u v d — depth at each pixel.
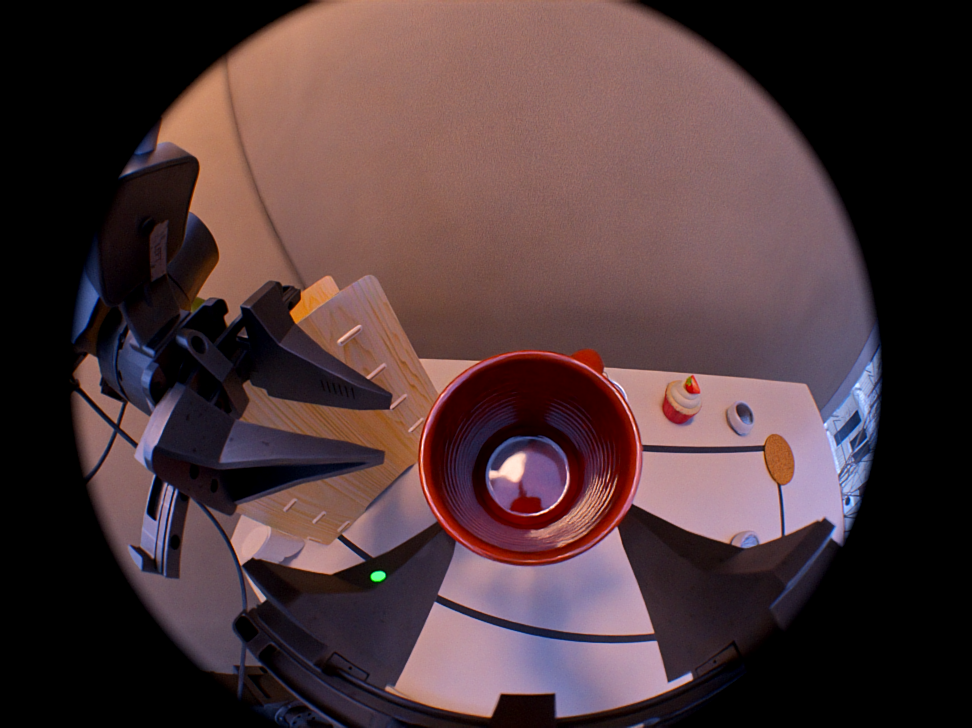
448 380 0.466
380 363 0.243
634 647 0.079
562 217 0.370
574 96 0.167
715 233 0.231
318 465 0.072
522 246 0.448
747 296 0.262
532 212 0.383
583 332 0.556
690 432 0.244
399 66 0.150
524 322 0.601
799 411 0.126
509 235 0.438
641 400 0.314
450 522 0.065
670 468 0.225
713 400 0.257
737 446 0.188
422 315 0.704
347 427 0.236
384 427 0.277
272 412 0.164
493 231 0.442
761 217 0.127
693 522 0.160
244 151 0.266
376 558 0.053
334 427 0.223
